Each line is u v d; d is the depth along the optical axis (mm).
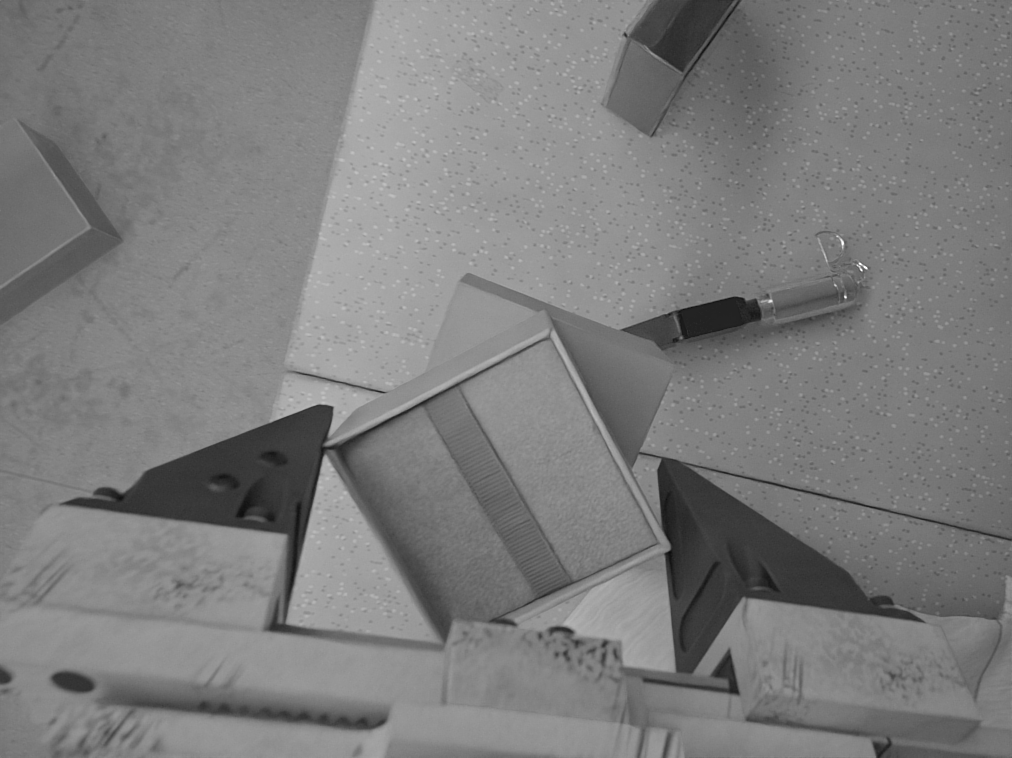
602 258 437
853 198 437
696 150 439
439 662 141
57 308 1364
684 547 201
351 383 437
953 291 435
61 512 149
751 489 432
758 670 155
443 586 209
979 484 431
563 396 197
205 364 1359
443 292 437
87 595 138
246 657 135
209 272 1365
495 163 439
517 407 198
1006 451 432
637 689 145
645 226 437
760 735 154
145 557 145
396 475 203
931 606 429
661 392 236
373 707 135
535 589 208
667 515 219
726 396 434
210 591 143
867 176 438
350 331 436
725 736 152
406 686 136
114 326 1362
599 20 442
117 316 1363
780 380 434
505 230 438
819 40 441
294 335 437
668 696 157
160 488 164
